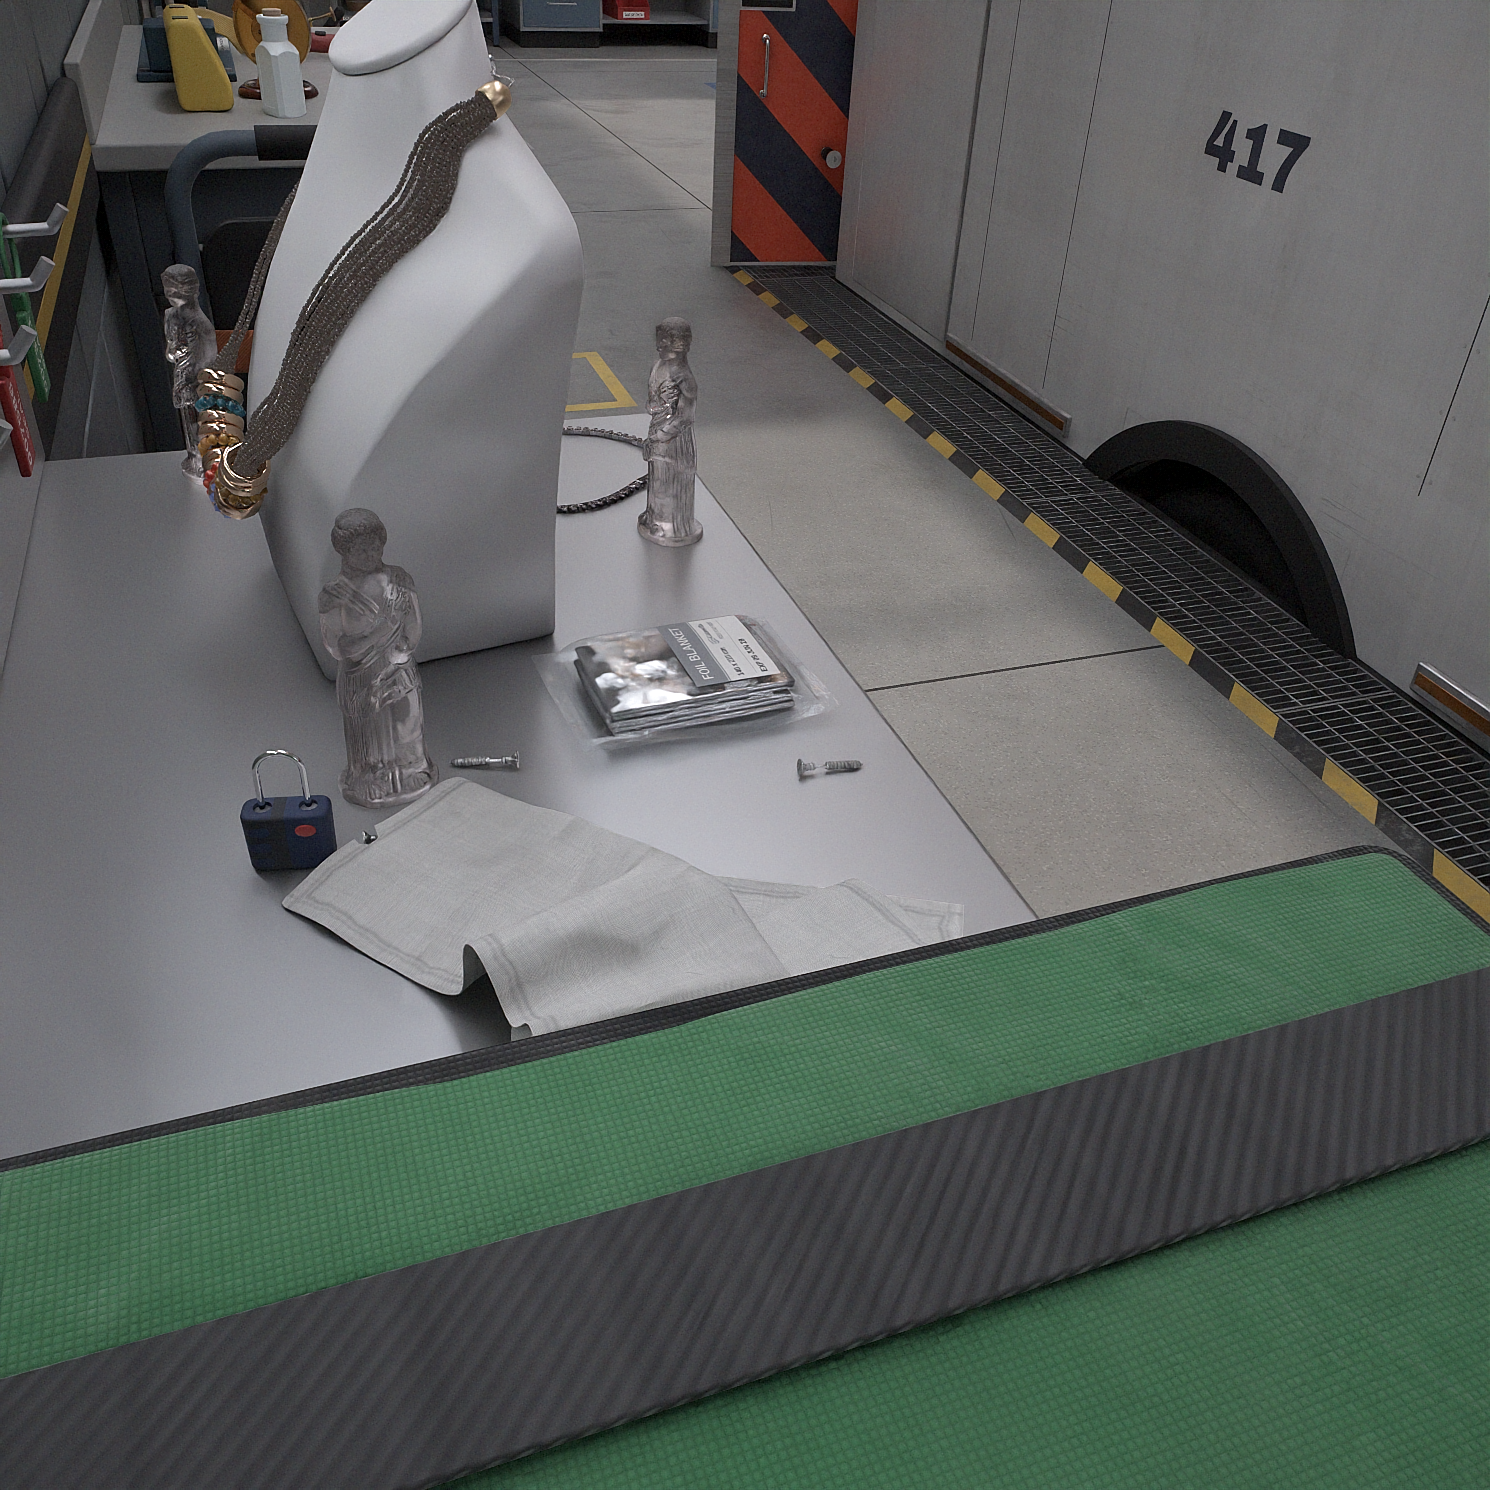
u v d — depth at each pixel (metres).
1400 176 2.172
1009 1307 0.153
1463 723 2.199
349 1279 0.153
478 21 0.530
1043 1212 0.161
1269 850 1.939
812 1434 0.140
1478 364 2.087
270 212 1.742
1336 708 2.290
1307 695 2.323
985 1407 0.143
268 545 0.688
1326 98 2.294
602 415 3.237
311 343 0.533
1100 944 0.205
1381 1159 0.170
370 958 0.465
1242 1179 0.167
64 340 1.081
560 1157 0.168
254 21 1.872
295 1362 0.141
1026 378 3.337
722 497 2.873
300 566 0.584
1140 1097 0.177
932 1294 0.151
